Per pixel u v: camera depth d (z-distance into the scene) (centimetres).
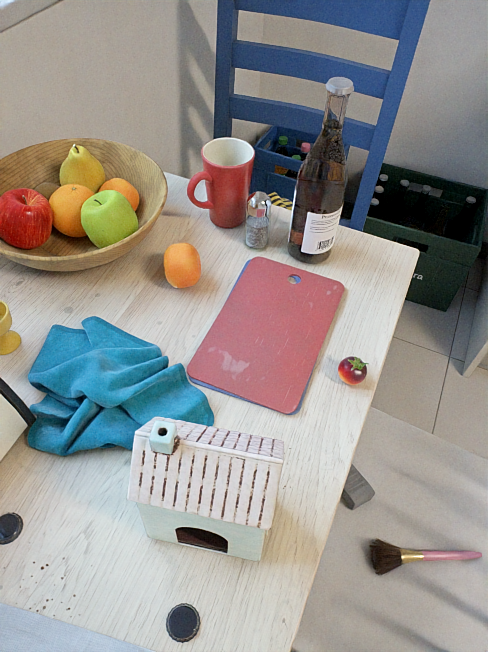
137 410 56.6
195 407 57.0
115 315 67.3
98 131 100.1
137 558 48.5
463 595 73.4
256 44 104.1
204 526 42.8
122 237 68.4
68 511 51.0
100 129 100.5
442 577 74.8
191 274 66.7
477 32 136.4
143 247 75.7
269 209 70.8
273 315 67.2
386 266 75.0
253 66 106.9
